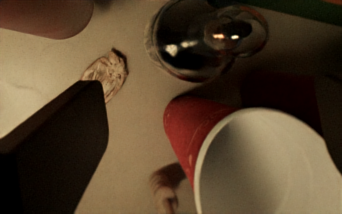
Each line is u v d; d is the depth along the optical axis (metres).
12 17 0.061
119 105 0.211
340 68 0.229
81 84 0.062
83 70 0.217
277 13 0.239
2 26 0.072
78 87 0.060
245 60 0.226
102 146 0.062
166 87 0.217
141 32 0.228
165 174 0.198
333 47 0.233
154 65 0.221
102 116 0.065
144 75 0.219
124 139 0.205
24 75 0.214
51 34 0.118
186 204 0.196
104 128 0.065
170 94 0.216
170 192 0.175
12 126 0.203
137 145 0.204
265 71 0.209
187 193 0.198
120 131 0.206
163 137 0.207
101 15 0.230
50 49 0.220
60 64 0.217
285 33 0.234
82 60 0.219
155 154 0.203
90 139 0.056
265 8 0.237
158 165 0.202
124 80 0.213
